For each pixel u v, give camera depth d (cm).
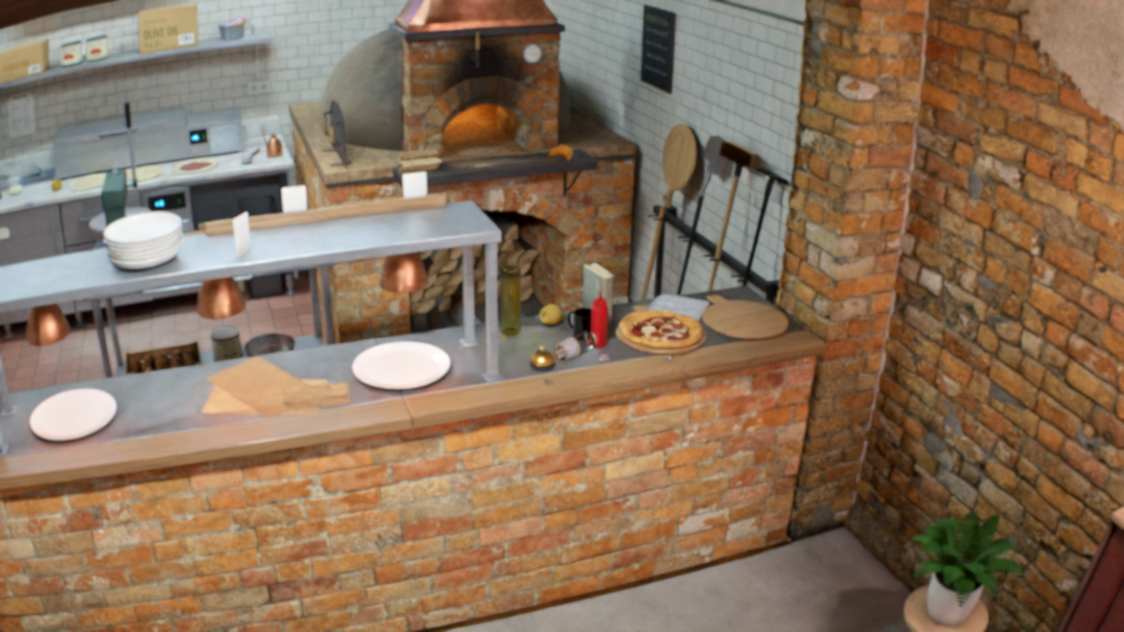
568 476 342.1
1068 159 266.5
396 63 522.2
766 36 414.0
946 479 344.6
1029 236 288.9
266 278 606.0
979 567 271.4
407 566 331.9
